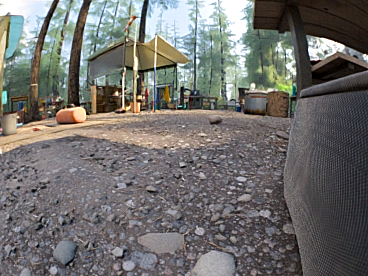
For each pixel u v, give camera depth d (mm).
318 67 334
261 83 16559
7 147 269
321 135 65
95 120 1290
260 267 61
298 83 456
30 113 2731
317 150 67
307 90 95
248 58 16620
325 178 52
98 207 126
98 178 186
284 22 493
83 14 2908
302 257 51
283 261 58
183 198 157
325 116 62
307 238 52
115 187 171
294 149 111
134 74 2710
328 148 54
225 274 61
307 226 57
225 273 62
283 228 91
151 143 412
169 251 86
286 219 101
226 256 76
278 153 312
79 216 106
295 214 86
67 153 288
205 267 69
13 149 261
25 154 239
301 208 74
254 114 2662
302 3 301
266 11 485
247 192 161
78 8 8048
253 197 151
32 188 114
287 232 85
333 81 53
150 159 278
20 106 2887
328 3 189
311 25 434
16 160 186
